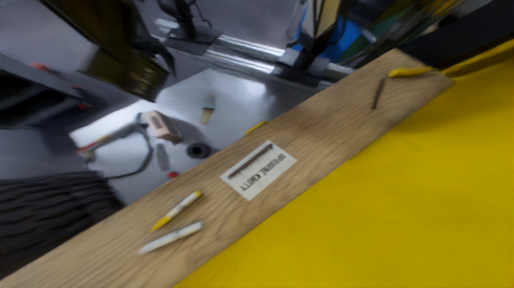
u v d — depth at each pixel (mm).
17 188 376
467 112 141
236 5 1908
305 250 100
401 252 68
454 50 332
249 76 499
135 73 174
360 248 80
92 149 419
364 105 223
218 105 465
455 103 172
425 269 58
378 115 218
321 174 191
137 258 163
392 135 190
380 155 161
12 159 1286
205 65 1610
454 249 58
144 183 392
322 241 99
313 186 185
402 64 247
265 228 158
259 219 175
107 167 404
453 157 101
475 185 76
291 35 1712
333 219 112
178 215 176
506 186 68
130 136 432
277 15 1856
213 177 190
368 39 719
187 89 482
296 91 482
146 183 392
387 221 85
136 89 181
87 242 167
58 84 1215
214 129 440
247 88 485
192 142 427
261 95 477
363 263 72
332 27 298
